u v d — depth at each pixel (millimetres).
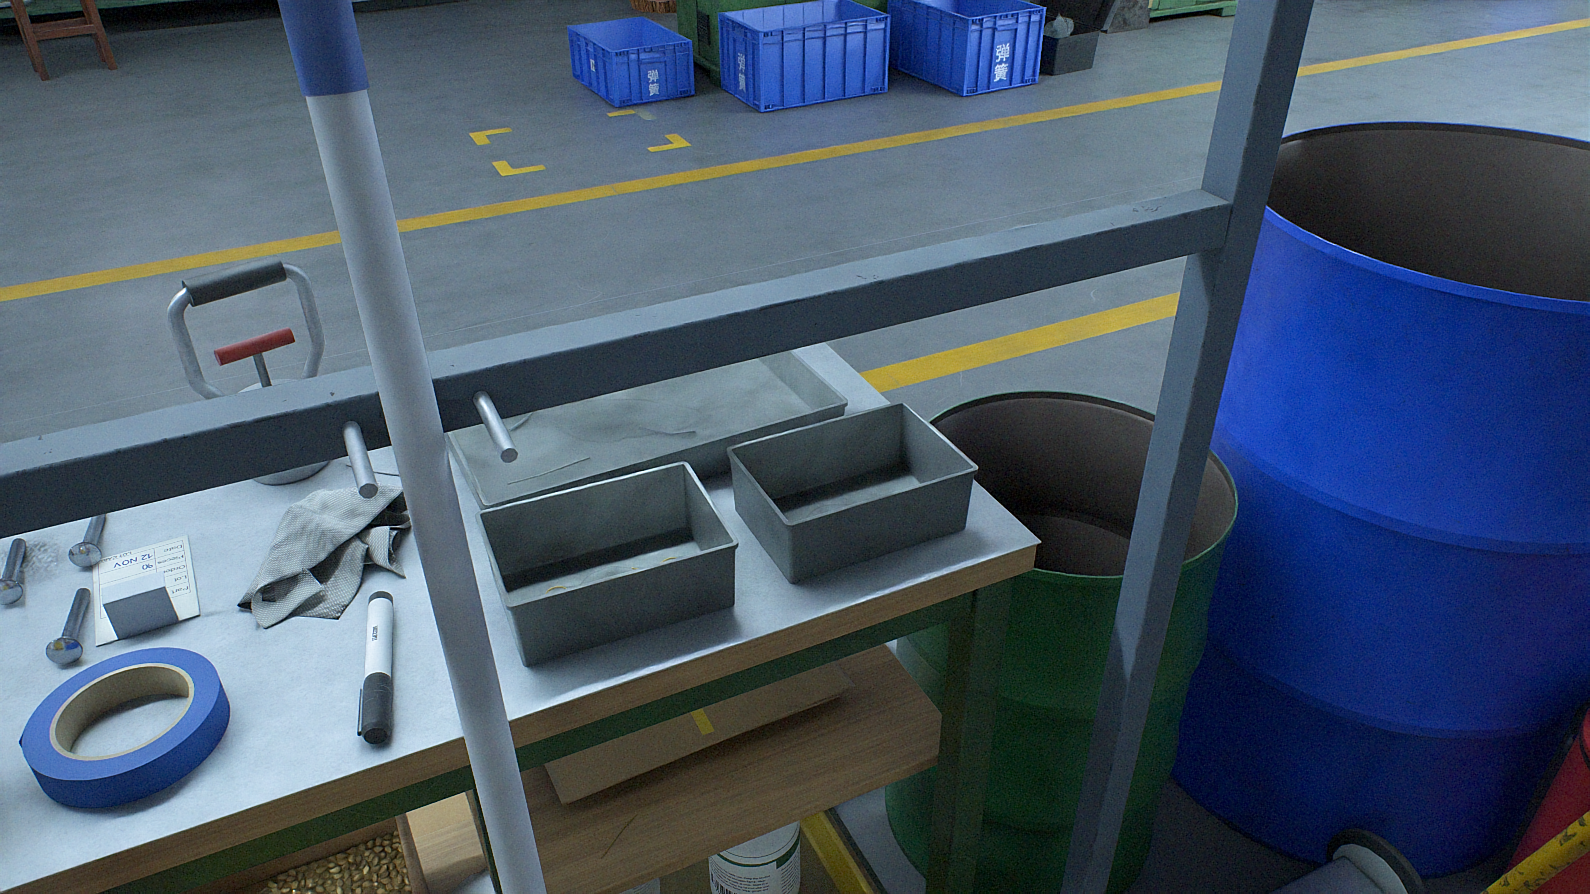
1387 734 1418
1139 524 857
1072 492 1574
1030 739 1328
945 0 5113
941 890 1113
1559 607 1290
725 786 1018
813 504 922
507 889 624
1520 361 1135
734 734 1050
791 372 1069
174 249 3456
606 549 875
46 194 3871
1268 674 1471
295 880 1208
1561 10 5911
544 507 838
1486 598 1285
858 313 610
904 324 2976
